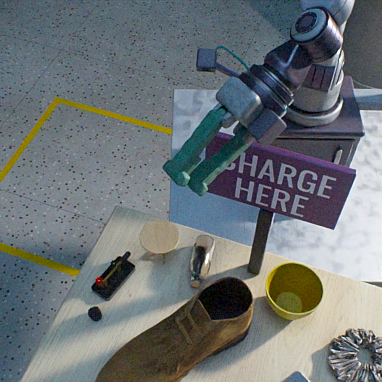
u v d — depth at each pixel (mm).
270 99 622
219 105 632
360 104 1109
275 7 3150
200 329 877
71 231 2235
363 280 1109
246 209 1208
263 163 816
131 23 3041
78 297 1023
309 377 942
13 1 3143
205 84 2761
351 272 1120
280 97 630
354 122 1069
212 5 3151
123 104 2668
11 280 2101
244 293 941
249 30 3022
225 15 3098
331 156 1108
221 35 2992
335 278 1055
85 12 3093
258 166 825
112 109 2647
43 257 2162
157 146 2512
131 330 987
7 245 2191
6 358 1922
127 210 1141
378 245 1159
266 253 1085
